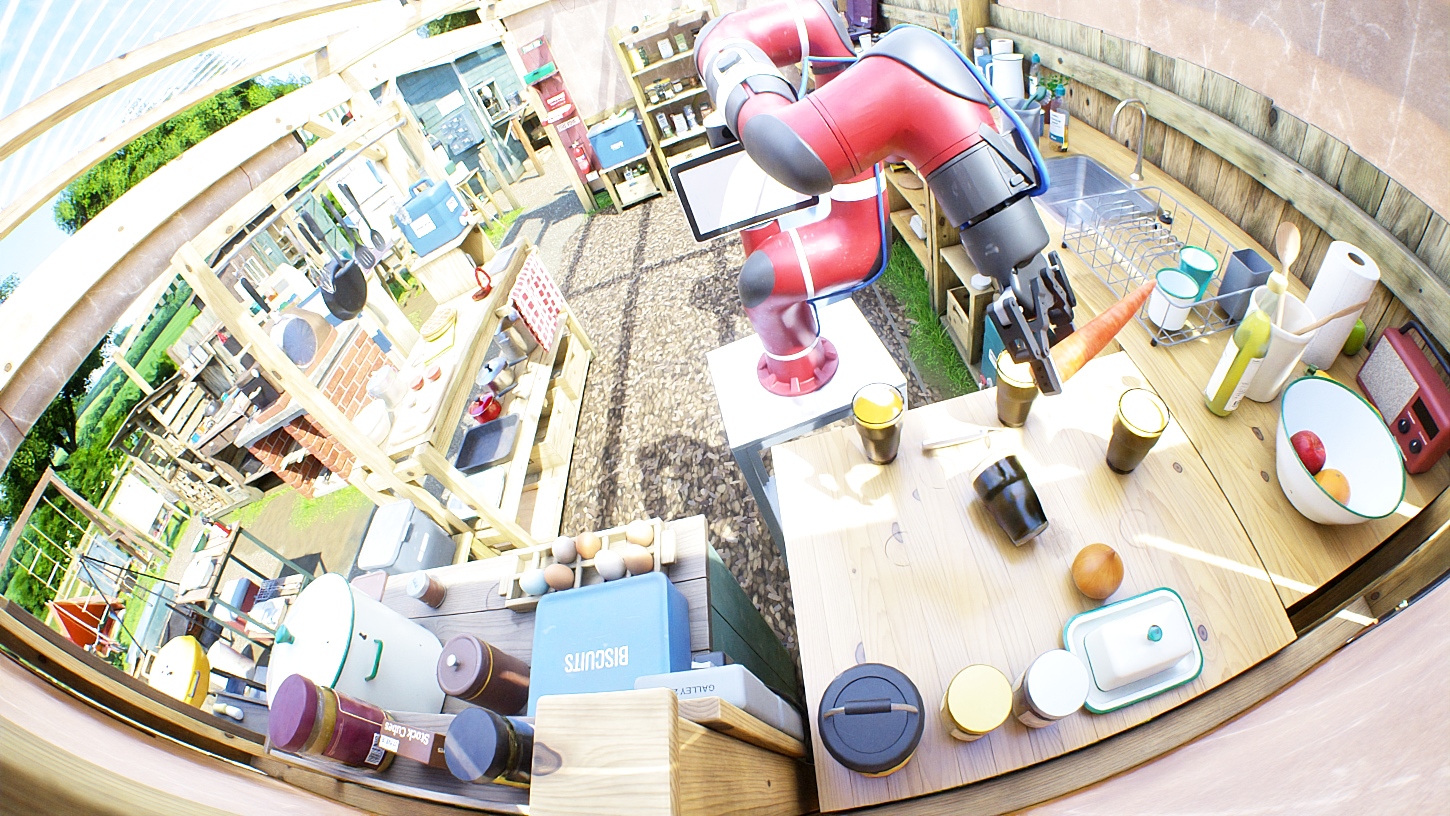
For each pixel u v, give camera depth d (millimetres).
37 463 6998
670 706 243
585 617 667
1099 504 605
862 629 625
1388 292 415
